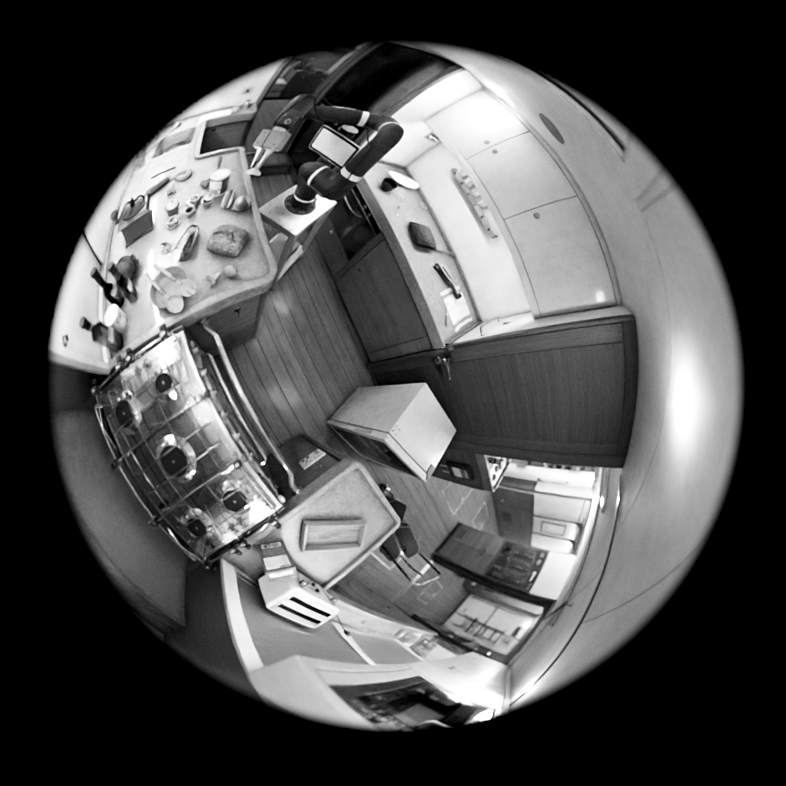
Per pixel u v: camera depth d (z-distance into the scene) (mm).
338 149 526
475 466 1769
